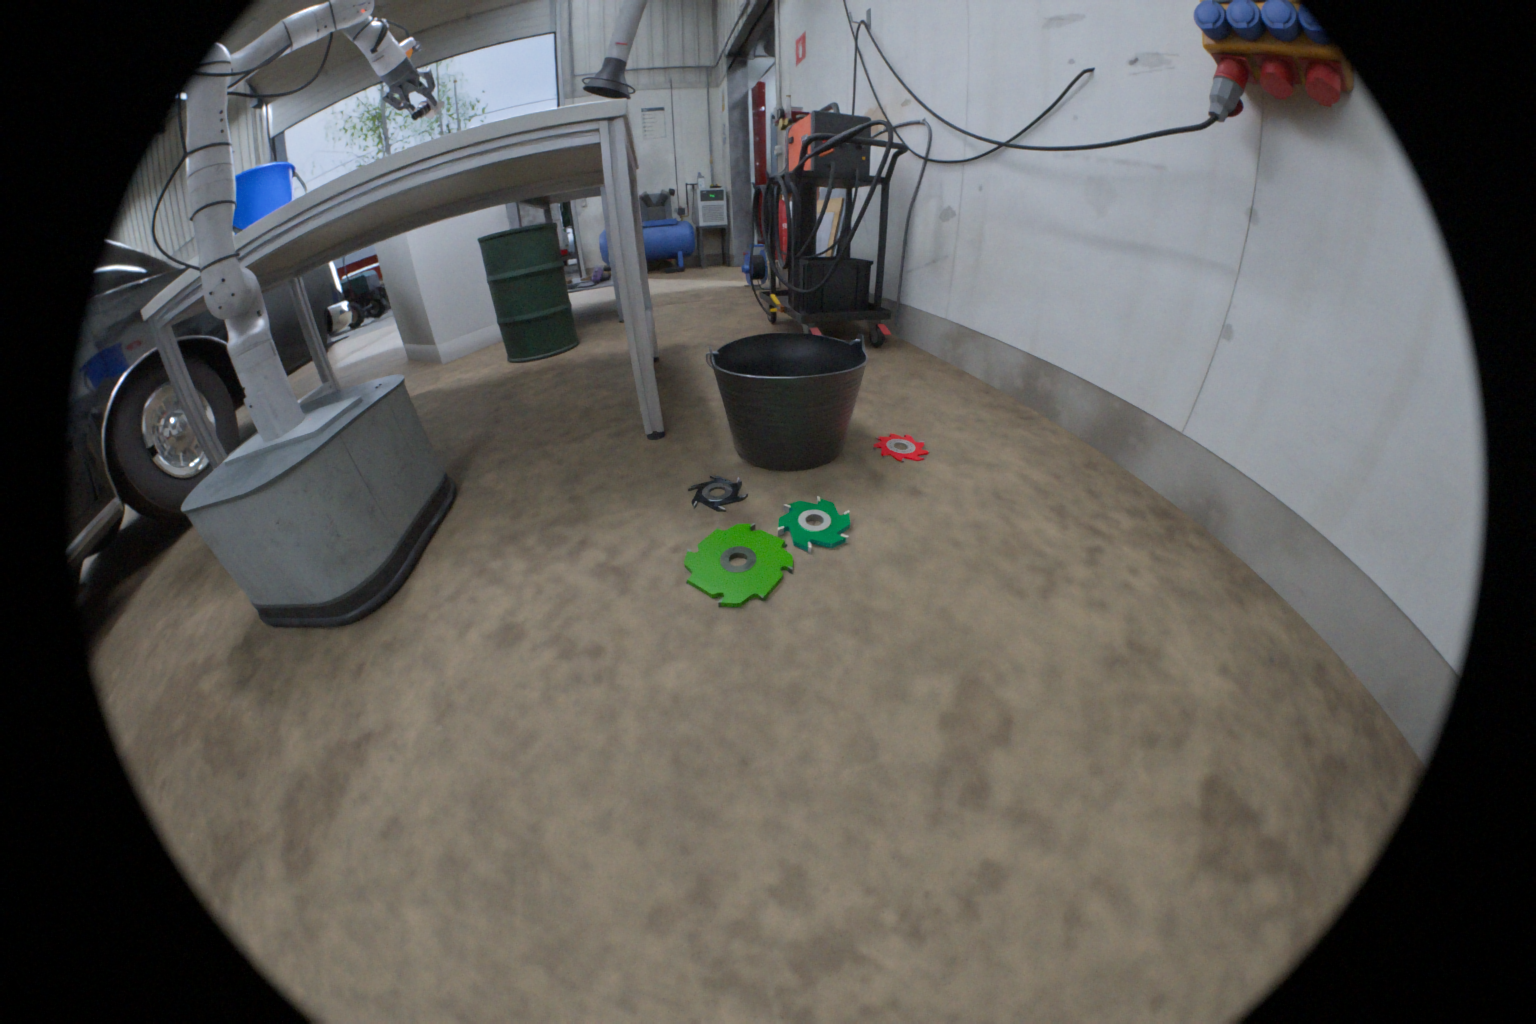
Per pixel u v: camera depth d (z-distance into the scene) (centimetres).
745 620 54.7
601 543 67.7
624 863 29.1
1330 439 34.2
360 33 26.7
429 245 152.8
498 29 254.2
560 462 90.8
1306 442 39.2
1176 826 24.4
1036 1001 14.9
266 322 37.7
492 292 148.5
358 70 203.0
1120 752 34.0
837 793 35.6
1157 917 17.3
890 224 159.7
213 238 21.6
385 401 56.9
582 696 44.4
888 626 53.1
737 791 36.0
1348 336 26.9
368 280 570.3
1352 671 27.0
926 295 150.0
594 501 77.8
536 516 73.9
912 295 158.9
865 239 182.8
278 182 49.6
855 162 124.9
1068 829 28.5
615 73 160.2
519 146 54.8
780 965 21.7
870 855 30.1
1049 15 54.1
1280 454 45.1
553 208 550.0
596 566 63.1
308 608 44.0
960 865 28.1
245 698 30.7
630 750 39.3
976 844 29.5
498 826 29.9
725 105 375.5
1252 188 35.3
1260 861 15.8
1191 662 41.1
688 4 308.8
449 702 41.1
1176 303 61.3
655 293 313.4
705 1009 18.0
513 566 62.6
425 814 28.7
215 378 76.2
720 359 87.2
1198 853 20.8
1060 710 40.2
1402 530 20.1
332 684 38.8
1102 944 17.4
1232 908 13.5
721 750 39.8
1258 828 19.1
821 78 172.7
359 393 59.8
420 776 32.2
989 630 51.3
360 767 30.5
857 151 122.5
